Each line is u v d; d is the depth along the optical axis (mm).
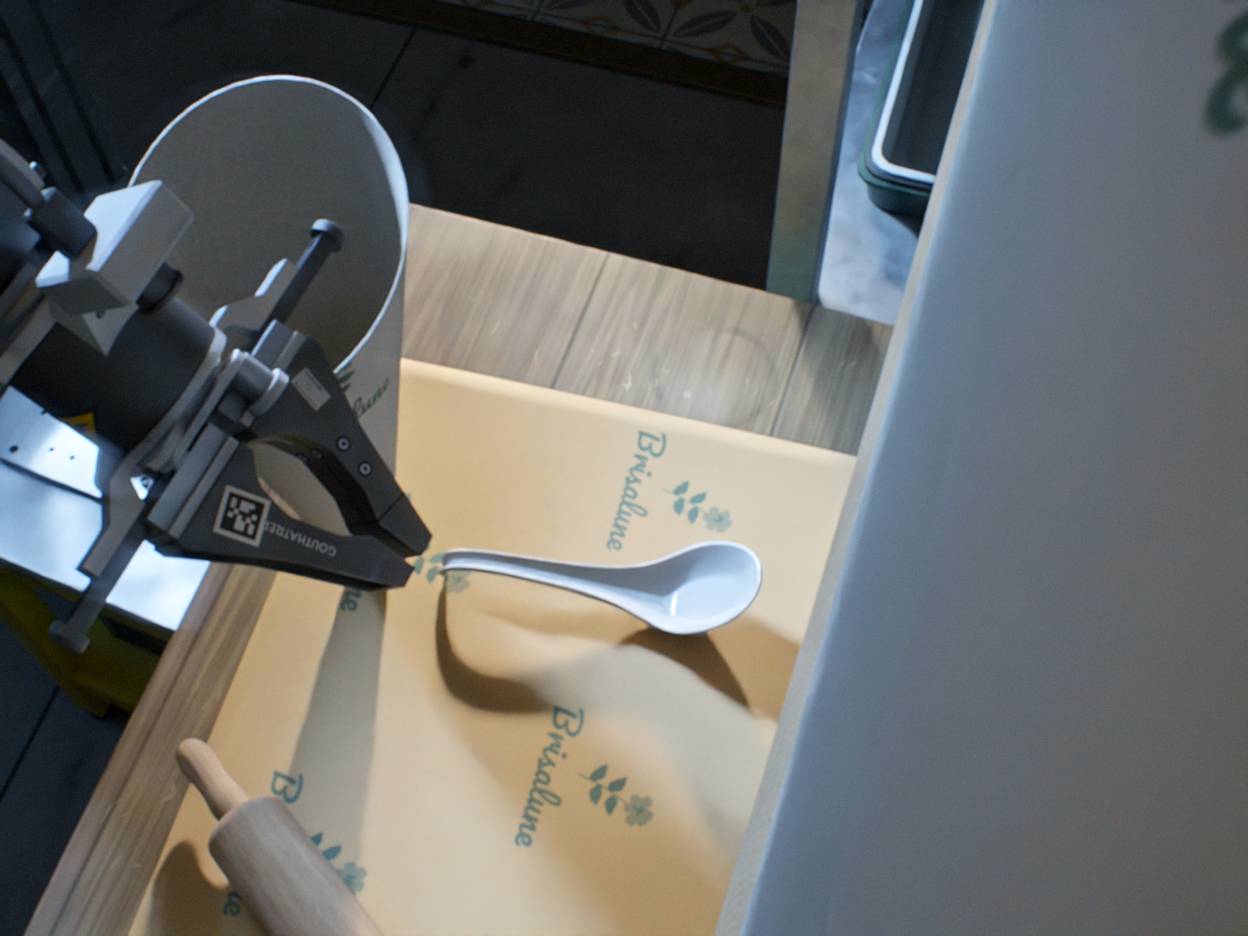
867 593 118
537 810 742
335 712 770
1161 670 75
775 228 907
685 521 819
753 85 2184
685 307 889
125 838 739
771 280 951
